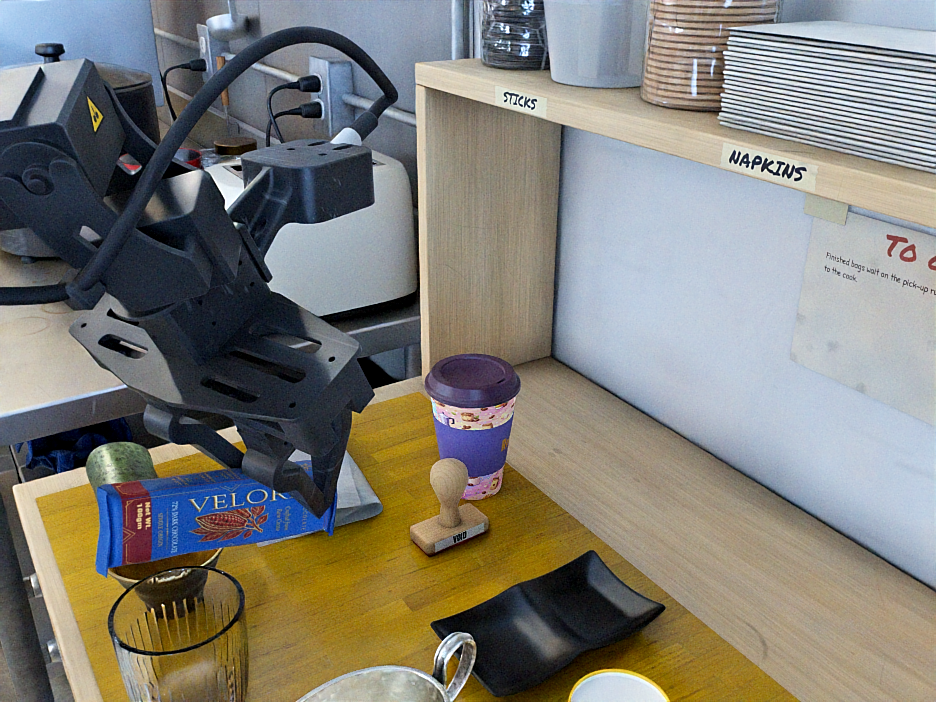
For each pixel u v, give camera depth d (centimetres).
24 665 110.8
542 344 108.4
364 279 118.0
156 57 191.2
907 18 63.6
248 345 37.1
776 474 83.8
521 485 84.2
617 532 78.0
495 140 94.3
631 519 79.7
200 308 36.2
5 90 29.8
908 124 49.7
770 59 56.2
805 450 80.2
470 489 81.3
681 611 68.8
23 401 99.0
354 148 41.2
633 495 83.1
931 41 52.9
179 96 218.7
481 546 75.9
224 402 35.1
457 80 82.3
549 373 105.6
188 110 31.7
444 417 78.3
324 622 67.6
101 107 31.8
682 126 60.6
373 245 117.0
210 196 34.0
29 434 98.8
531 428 94.0
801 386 79.0
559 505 81.6
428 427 93.9
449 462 73.4
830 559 74.8
